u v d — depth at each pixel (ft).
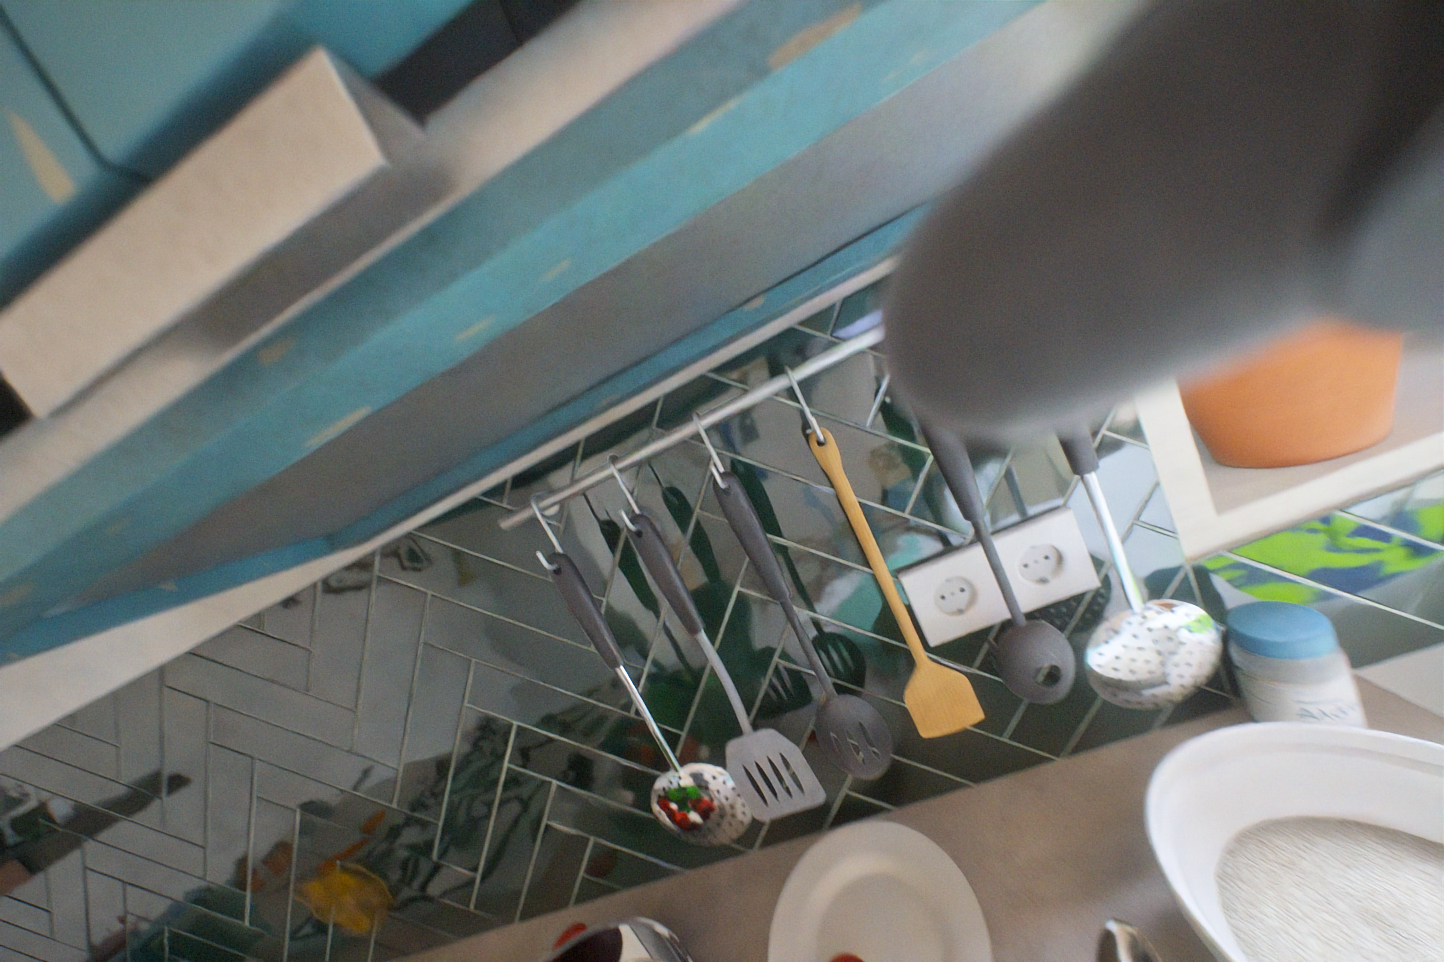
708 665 1.532
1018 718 1.468
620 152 0.339
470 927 1.938
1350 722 1.105
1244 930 0.896
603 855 1.770
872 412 1.283
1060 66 0.680
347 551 1.586
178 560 0.915
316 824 1.879
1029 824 1.361
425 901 1.925
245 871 1.989
